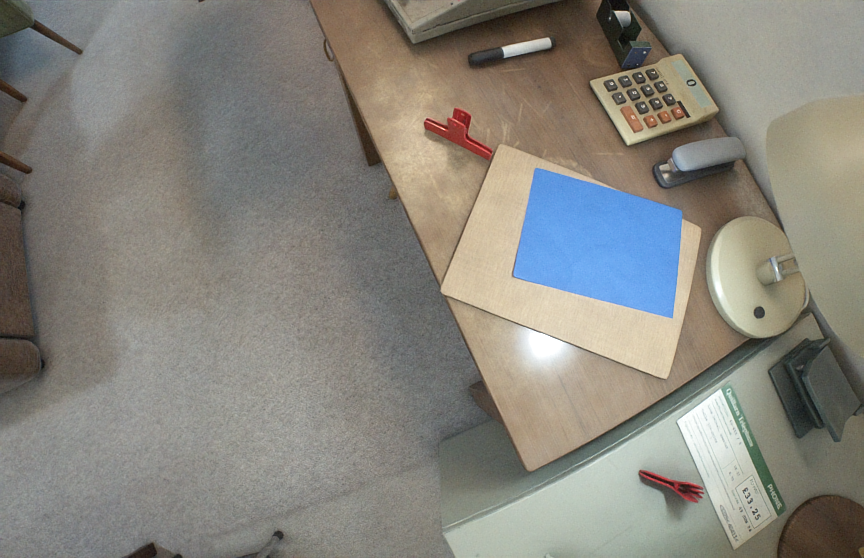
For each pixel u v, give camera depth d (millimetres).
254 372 1176
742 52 471
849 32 348
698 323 482
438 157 532
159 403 1146
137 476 1086
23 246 1204
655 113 535
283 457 1119
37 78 1467
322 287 1237
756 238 486
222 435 1129
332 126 1366
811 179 135
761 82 465
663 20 577
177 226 1285
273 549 1049
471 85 560
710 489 448
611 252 499
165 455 1107
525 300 485
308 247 1266
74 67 1477
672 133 546
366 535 1067
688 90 530
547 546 439
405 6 561
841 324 135
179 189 1317
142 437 1117
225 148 1352
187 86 1425
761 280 466
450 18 545
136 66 1464
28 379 1070
